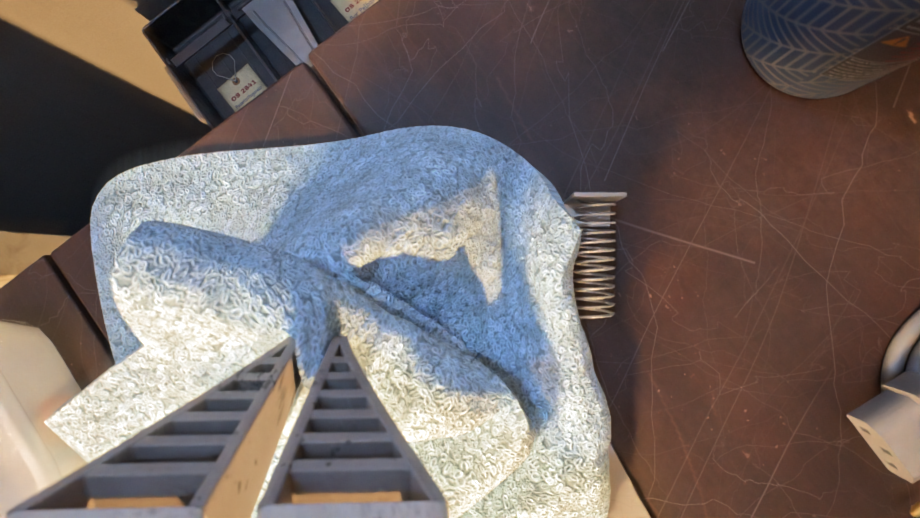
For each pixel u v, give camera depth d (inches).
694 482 7.81
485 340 7.75
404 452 3.79
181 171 8.27
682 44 7.91
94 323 8.64
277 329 5.37
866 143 7.70
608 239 7.37
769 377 7.75
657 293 7.88
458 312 7.56
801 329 7.73
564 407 7.20
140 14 24.03
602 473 7.22
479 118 8.11
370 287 6.42
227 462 3.66
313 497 3.69
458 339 7.80
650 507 7.85
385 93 8.22
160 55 23.06
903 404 6.67
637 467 7.87
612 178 7.95
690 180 7.87
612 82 7.97
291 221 7.33
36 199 30.74
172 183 8.27
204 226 8.14
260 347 5.89
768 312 7.76
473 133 7.55
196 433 4.20
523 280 7.51
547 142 8.03
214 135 8.41
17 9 20.29
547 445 7.32
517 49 8.08
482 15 8.13
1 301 8.63
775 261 7.77
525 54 8.07
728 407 7.79
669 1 7.93
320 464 3.66
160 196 8.29
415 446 7.04
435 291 7.13
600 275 7.48
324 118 8.28
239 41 25.06
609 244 7.94
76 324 8.54
